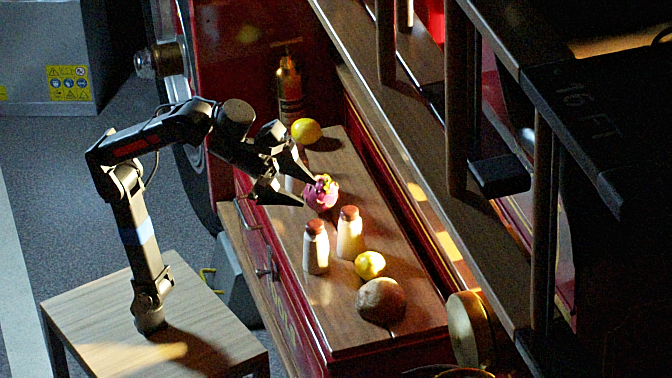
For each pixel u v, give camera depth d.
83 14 5.335
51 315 3.552
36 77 5.465
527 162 2.612
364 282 3.490
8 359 4.581
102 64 5.609
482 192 2.541
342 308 3.418
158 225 5.039
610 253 2.532
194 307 3.551
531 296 2.250
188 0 3.954
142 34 5.951
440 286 3.574
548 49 2.072
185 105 3.129
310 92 4.155
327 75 4.142
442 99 2.751
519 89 2.609
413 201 3.594
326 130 3.942
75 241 4.994
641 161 1.872
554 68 2.036
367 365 3.346
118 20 6.038
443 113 2.717
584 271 2.516
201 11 3.941
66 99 5.506
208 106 3.137
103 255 4.933
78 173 5.278
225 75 4.057
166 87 5.110
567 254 2.522
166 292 3.429
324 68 4.128
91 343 3.473
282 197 3.113
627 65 2.796
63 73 5.449
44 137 5.451
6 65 5.446
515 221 2.730
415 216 3.650
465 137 2.479
